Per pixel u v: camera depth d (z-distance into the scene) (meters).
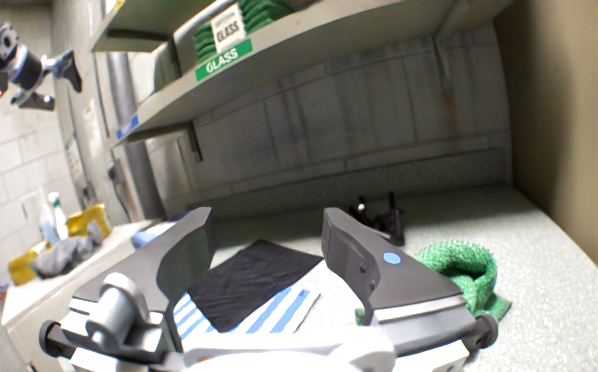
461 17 0.261
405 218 0.481
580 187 0.198
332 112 0.618
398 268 0.092
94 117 1.074
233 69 0.423
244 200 0.790
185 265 0.109
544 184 0.315
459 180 0.519
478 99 0.457
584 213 0.191
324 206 0.688
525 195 0.404
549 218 0.275
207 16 0.649
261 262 0.487
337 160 0.657
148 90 0.842
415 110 0.534
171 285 0.098
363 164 0.631
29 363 0.315
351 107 0.594
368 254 0.103
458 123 0.498
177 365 0.058
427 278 0.085
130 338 0.057
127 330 0.054
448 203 0.476
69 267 0.573
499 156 0.455
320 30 0.343
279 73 0.565
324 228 0.142
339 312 0.299
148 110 0.469
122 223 1.249
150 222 0.823
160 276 0.085
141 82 0.845
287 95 0.648
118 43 0.575
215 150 0.803
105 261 0.618
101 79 0.958
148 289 0.073
